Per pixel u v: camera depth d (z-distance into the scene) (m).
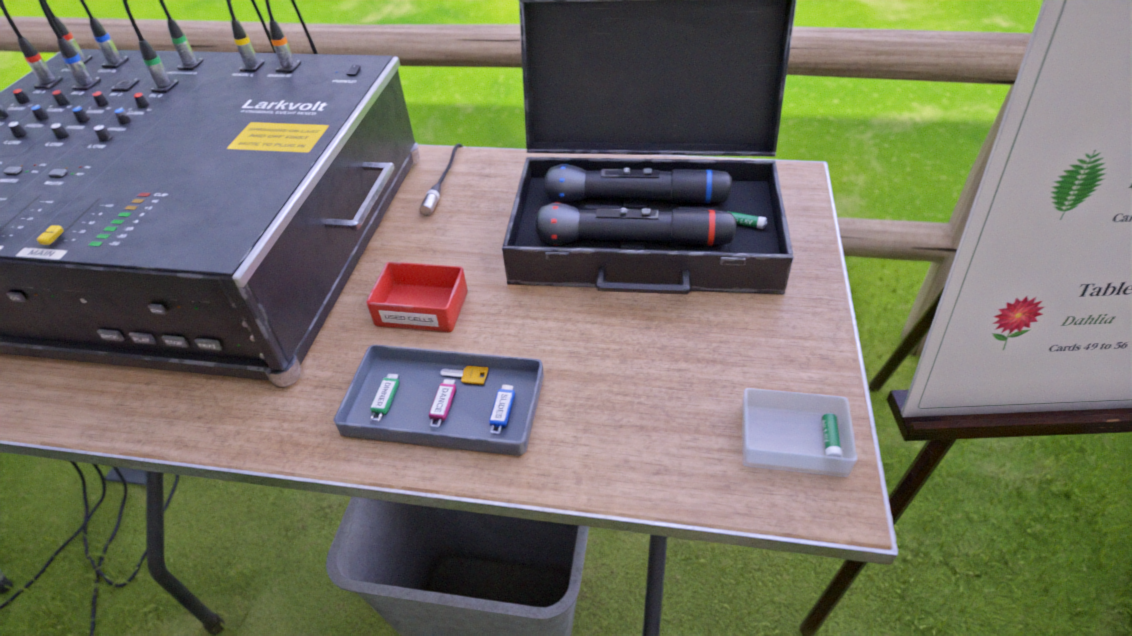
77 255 0.679
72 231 0.707
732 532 0.621
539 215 0.842
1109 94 0.594
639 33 0.900
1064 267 0.703
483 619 1.014
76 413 0.757
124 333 0.762
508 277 0.855
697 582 1.331
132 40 1.437
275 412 0.743
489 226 0.951
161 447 0.719
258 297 0.685
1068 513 1.387
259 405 0.751
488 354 0.752
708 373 0.747
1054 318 0.743
